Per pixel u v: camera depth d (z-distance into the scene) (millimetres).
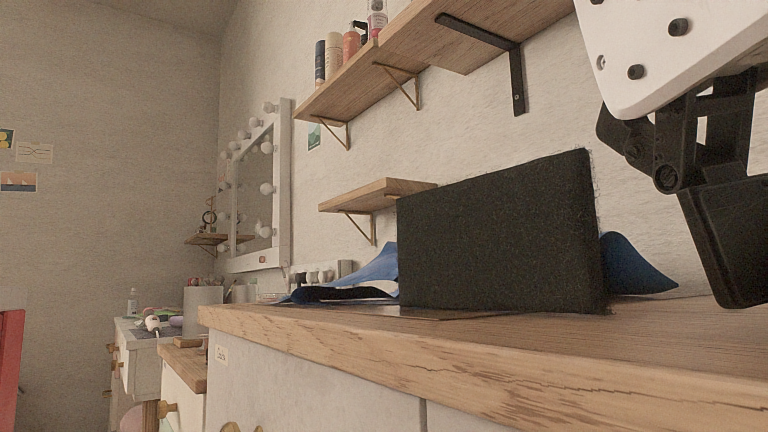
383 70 931
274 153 1626
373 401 215
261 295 506
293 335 275
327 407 257
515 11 630
